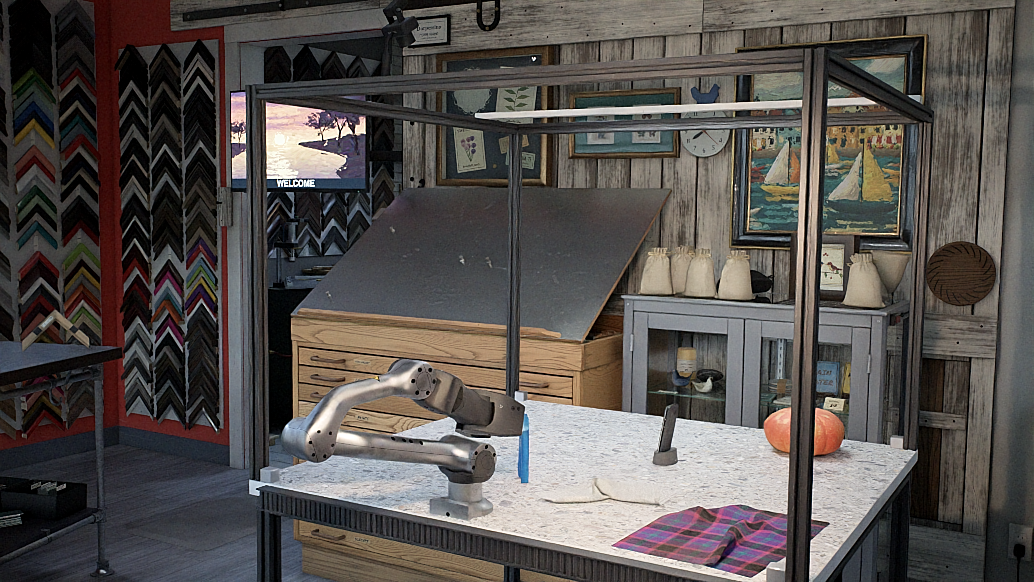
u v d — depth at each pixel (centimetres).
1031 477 339.4
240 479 512.3
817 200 147.6
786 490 207.1
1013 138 335.3
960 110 338.8
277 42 508.7
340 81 190.5
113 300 574.9
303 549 384.2
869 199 353.7
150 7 545.4
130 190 558.9
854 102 226.2
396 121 786.6
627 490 203.5
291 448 164.1
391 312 355.2
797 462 152.4
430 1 443.0
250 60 519.7
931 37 341.9
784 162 368.1
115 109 565.7
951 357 345.4
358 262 389.8
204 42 524.5
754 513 189.0
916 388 241.2
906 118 238.9
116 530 431.5
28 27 519.0
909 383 242.0
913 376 242.0
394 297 362.4
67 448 554.4
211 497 480.8
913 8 341.6
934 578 350.6
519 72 171.1
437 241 385.2
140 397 566.8
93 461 544.1
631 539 174.9
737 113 374.3
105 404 574.2
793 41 365.7
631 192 372.8
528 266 353.3
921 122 235.2
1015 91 334.1
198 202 533.0
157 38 544.2
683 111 246.9
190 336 541.6
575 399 315.1
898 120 239.2
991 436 342.0
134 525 438.3
